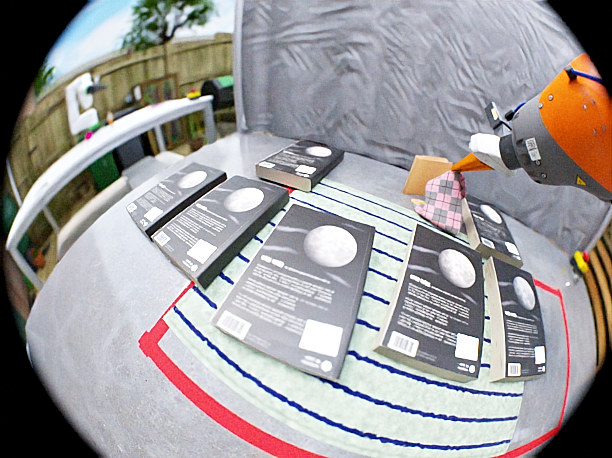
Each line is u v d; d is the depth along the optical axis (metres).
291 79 0.460
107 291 0.164
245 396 0.125
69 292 0.126
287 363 0.139
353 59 0.364
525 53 0.128
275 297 0.180
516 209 0.374
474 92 0.290
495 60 0.202
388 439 0.096
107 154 1.386
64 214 1.079
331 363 0.137
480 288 0.191
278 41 0.391
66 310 0.101
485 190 0.408
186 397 0.110
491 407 0.090
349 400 0.130
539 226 0.350
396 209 0.345
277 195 0.300
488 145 0.174
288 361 0.136
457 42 0.226
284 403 0.125
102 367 0.086
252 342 0.144
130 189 1.238
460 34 0.208
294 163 0.386
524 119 0.102
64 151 0.839
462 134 0.369
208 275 0.198
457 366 0.125
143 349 0.131
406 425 0.105
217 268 0.210
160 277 0.205
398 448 0.086
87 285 0.154
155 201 0.279
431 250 0.239
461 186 0.303
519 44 0.122
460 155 0.402
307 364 0.135
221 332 0.168
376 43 0.320
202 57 2.364
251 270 0.200
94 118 0.754
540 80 0.147
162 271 0.212
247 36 0.407
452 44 0.235
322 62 0.410
